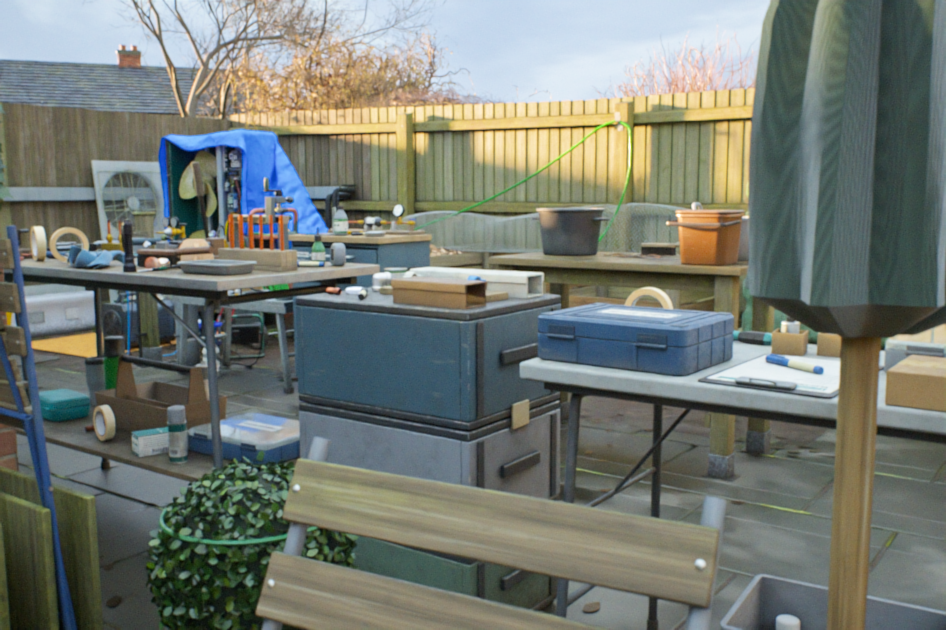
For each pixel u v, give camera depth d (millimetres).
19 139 7354
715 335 1733
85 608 2112
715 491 3321
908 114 795
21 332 1913
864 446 915
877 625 1936
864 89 808
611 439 4029
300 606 860
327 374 2274
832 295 810
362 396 2213
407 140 7592
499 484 2151
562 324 1780
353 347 2212
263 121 8747
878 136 821
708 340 1714
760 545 2810
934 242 800
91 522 2066
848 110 803
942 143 796
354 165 8138
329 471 898
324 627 841
